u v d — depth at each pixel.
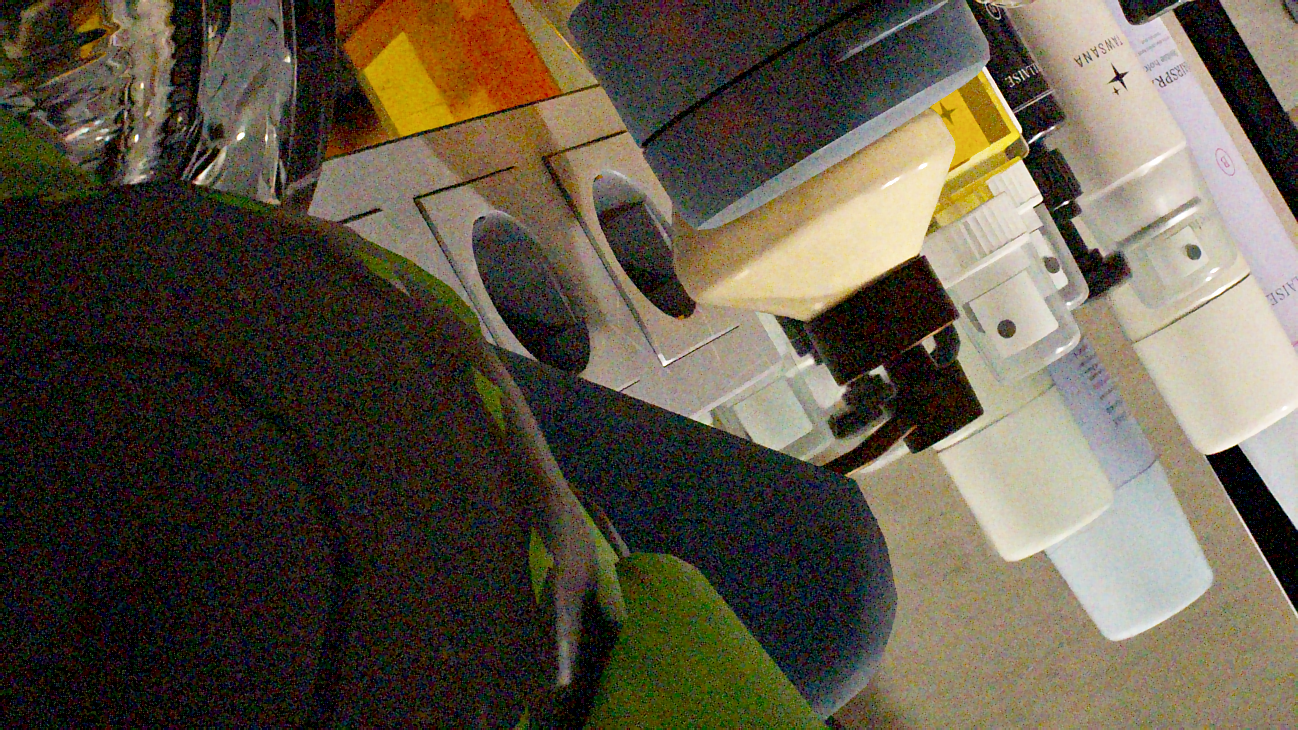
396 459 0.064
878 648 0.137
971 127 0.815
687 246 0.647
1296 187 2.670
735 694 0.067
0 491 0.065
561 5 0.651
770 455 0.137
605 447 0.133
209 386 0.065
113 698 0.063
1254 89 2.671
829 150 0.288
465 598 0.063
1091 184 0.982
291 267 0.066
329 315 0.066
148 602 0.063
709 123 0.290
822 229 0.632
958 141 0.813
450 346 0.066
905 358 0.657
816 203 0.631
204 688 0.062
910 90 0.289
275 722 0.062
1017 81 0.942
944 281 0.818
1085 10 0.984
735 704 0.066
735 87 0.288
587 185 0.702
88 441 0.065
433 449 0.064
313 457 0.065
